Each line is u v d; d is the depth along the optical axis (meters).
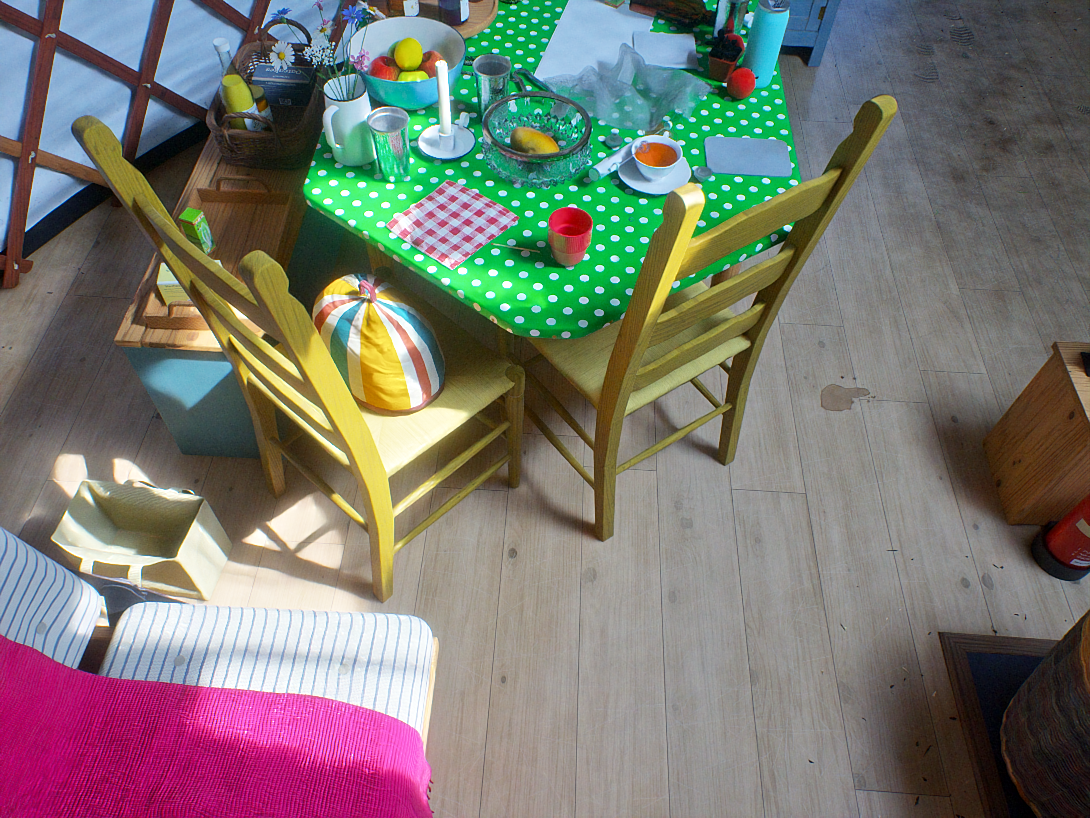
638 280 1.381
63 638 1.439
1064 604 2.013
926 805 1.739
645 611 1.964
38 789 1.341
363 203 1.653
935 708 1.855
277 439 1.947
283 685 1.472
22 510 2.071
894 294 2.609
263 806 1.349
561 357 1.823
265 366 1.594
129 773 1.377
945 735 1.822
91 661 1.793
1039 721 1.620
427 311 1.892
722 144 1.797
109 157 1.277
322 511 2.093
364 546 2.040
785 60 3.367
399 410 1.695
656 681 1.868
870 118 1.355
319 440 1.682
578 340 1.854
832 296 2.596
